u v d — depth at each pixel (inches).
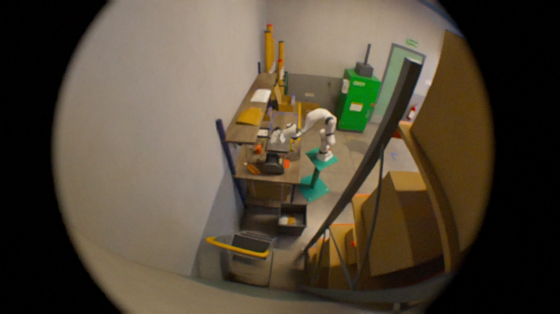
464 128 8.22
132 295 5.32
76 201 9.52
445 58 9.16
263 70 115.98
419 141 15.28
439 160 11.76
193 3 26.28
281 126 93.25
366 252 19.65
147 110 22.62
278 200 90.66
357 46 107.92
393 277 19.37
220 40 44.05
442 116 11.27
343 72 126.47
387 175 22.79
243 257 74.77
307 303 23.50
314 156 84.18
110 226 14.80
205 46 36.76
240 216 87.22
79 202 10.03
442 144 11.40
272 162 69.01
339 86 136.45
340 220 87.92
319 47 115.07
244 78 74.02
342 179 108.56
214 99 47.41
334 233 44.04
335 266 37.04
